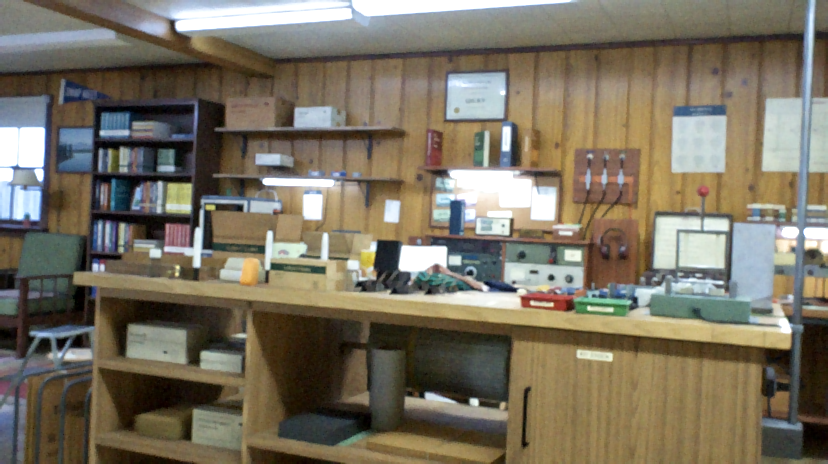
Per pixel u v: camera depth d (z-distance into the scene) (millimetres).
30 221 6952
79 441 2886
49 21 5121
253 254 3026
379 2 4136
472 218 5374
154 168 6271
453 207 5208
